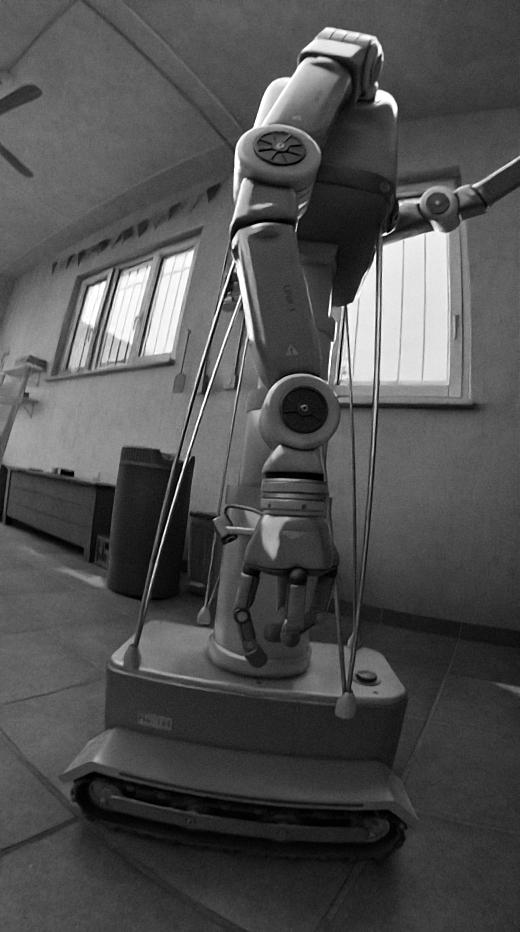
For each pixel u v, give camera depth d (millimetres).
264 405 340
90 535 2139
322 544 330
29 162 2503
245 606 341
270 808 425
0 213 3157
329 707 517
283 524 333
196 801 417
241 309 2392
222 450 2307
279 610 370
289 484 338
